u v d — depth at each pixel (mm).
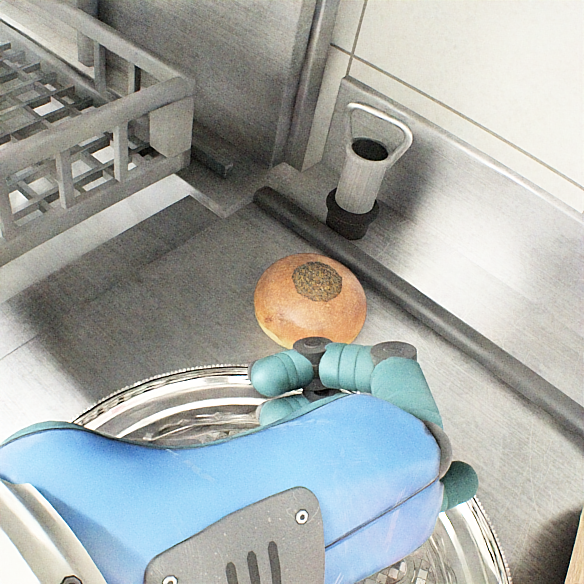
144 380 384
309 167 616
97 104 617
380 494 137
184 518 114
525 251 520
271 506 123
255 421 388
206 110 640
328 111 598
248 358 448
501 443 436
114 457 116
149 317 457
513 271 540
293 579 126
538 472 424
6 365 406
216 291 485
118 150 495
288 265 465
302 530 124
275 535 121
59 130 430
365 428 142
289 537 123
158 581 107
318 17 516
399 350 203
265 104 580
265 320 455
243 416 389
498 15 437
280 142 606
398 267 541
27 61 670
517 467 424
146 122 585
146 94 480
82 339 433
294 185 592
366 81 550
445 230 567
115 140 490
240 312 475
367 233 564
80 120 442
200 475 123
